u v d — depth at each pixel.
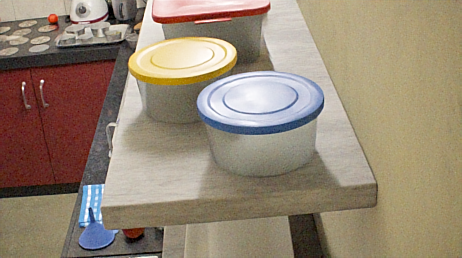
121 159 0.596
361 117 0.577
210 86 0.592
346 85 0.636
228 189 0.539
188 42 0.699
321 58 0.771
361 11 0.537
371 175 0.541
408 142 0.429
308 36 0.837
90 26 3.258
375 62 0.505
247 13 0.722
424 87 0.383
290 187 0.535
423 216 0.405
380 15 0.474
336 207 0.538
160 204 0.530
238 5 0.739
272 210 0.537
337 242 0.774
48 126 3.317
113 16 3.537
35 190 3.520
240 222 0.898
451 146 0.343
